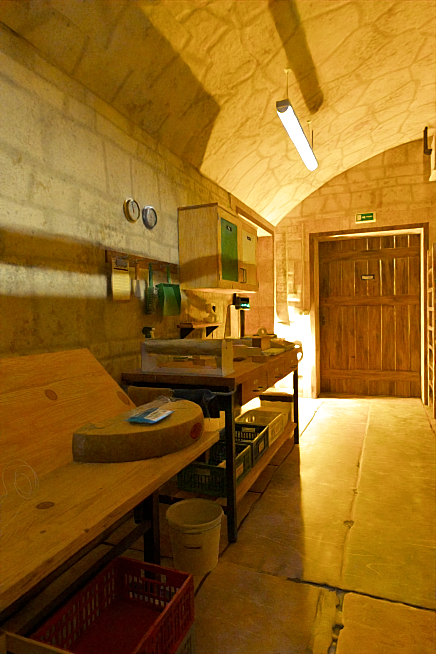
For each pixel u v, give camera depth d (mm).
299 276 5494
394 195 5024
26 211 1723
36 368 1664
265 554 1990
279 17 2396
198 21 2155
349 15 2598
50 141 1848
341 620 1559
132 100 2332
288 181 4636
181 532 1828
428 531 2164
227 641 1469
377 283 5530
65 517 981
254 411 3427
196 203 3290
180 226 2967
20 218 1696
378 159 5081
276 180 4423
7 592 727
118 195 2317
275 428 3117
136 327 2480
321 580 1790
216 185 3691
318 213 5379
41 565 799
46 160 1823
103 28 1894
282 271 5590
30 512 1010
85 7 1770
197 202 3308
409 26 2879
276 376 2782
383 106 3911
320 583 1771
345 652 1411
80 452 1332
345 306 5700
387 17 2729
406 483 2763
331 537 2127
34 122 1765
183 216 2955
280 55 2700
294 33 2570
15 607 1649
